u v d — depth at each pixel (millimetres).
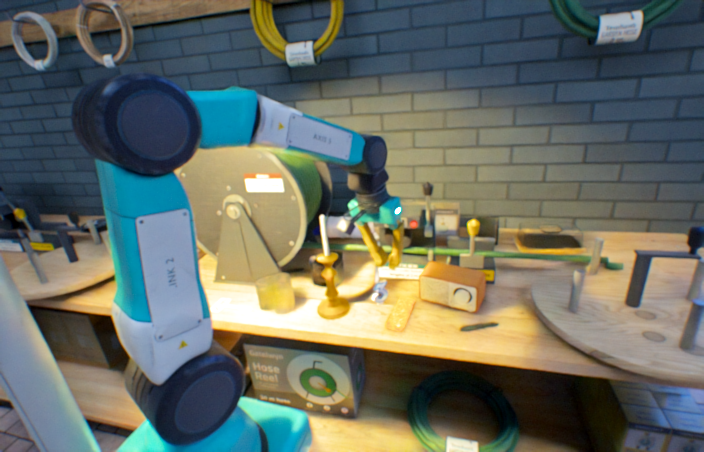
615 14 918
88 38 1368
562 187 1220
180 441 435
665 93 1048
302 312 953
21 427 1641
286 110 493
